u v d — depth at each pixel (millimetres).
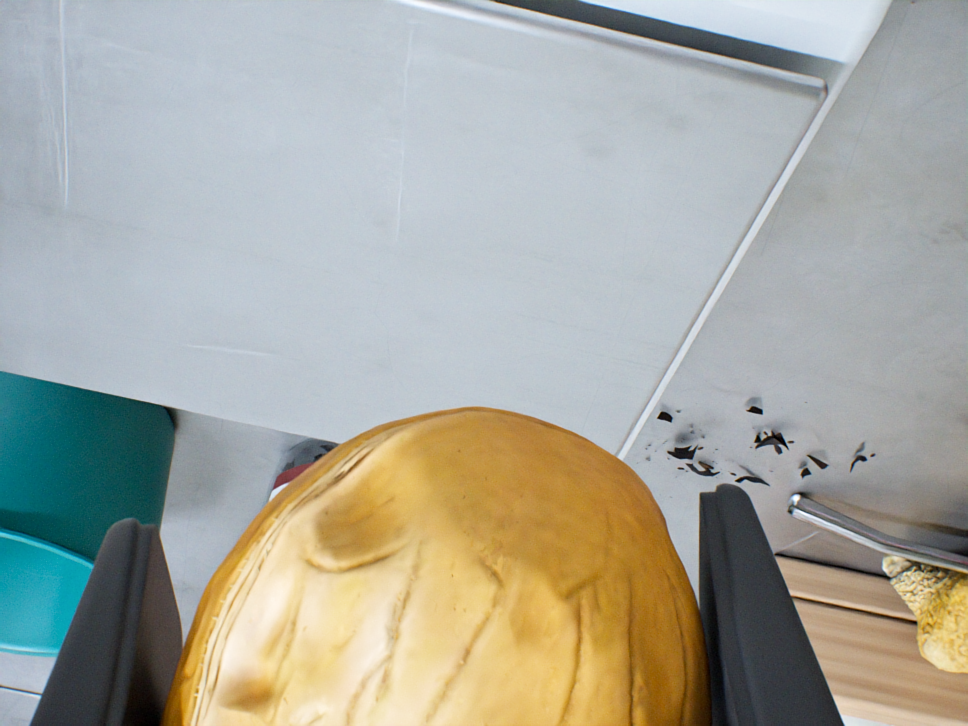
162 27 330
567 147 342
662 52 319
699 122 330
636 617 120
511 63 324
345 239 377
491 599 115
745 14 320
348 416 439
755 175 341
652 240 362
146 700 128
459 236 370
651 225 358
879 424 499
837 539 558
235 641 119
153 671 131
